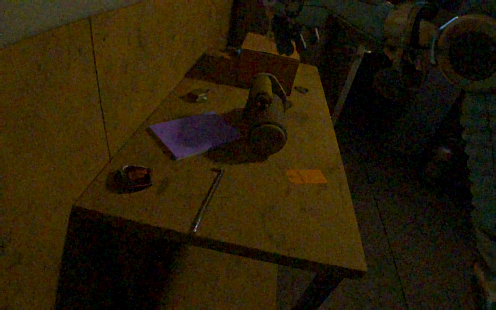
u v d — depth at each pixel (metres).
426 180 2.264
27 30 0.336
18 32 0.321
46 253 0.468
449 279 1.544
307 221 0.597
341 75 1.674
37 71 0.365
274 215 0.595
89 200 0.544
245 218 0.576
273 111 0.746
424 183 2.283
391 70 0.202
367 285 1.453
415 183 2.309
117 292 0.867
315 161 0.785
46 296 0.482
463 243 1.808
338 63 1.829
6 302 0.371
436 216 2.002
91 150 0.563
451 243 1.793
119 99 0.635
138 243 0.993
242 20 2.190
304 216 0.607
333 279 0.581
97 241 0.668
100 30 0.493
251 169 0.709
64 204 0.502
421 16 0.219
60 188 0.481
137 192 0.584
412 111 2.441
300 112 1.026
